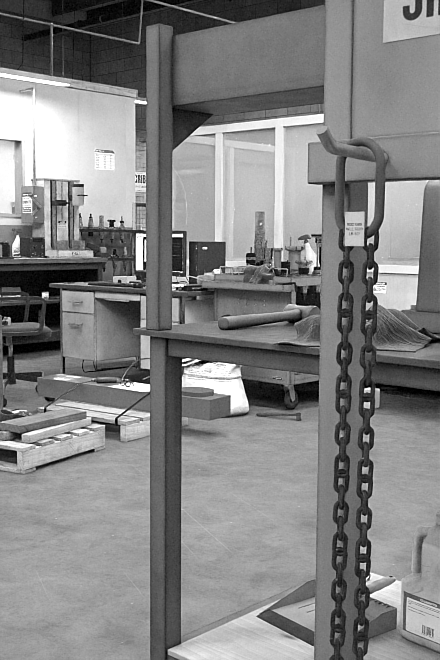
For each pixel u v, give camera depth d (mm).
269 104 1831
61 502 3771
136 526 3464
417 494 3931
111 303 6816
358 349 1356
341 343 1227
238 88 1738
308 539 3329
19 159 9209
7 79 8997
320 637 1398
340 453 1243
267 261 6120
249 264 5960
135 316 7002
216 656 1920
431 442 4951
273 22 1671
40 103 9304
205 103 1824
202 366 5726
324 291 1353
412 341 1629
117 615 2641
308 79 1626
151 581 1965
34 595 2783
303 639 2003
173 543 1946
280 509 3698
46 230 9073
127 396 5262
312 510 3687
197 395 5009
